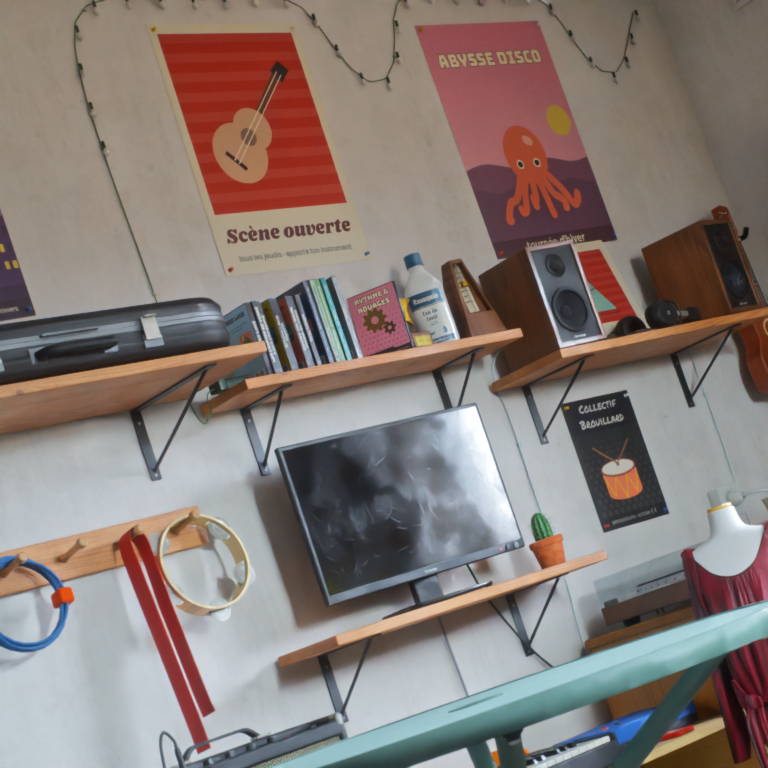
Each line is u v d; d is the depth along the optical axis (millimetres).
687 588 4148
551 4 5029
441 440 4110
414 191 4493
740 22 5128
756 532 3847
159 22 4148
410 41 4639
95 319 3399
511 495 4398
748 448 4998
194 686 3601
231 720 3730
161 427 3832
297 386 3926
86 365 3368
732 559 3842
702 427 4905
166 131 4069
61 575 3566
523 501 4416
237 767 3299
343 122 4412
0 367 3239
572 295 4366
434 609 3856
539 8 4992
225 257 4067
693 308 4633
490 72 4790
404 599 4101
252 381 3772
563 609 4394
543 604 4359
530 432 4499
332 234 4284
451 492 4084
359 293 4284
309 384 3953
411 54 4628
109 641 3610
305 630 3909
